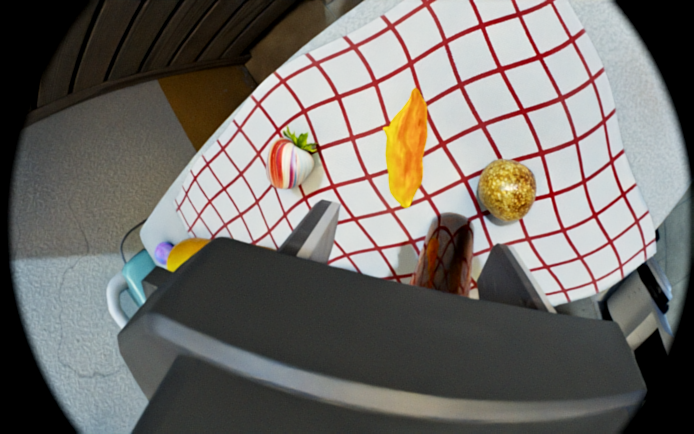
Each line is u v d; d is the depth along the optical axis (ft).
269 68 3.849
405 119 0.792
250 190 1.104
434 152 0.815
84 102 1.858
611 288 1.679
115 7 1.218
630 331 1.211
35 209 1.325
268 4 2.771
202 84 3.191
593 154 0.631
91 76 1.662
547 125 0.660
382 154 0.872
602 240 0.710
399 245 0.983
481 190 0.707
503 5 0.559
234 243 0.176
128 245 1.994
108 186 1.968
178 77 2.911
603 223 0.690
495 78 0.664
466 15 0.611
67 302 1.396
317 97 0.859
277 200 1.078
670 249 2.615
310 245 0.265
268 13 2.914
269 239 1.176
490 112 0.709
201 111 3.067
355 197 0.964
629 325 1.252
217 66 3.412
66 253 1.504
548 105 0.636
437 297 0.167
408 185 0.862
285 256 0.175
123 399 1.457
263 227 1.160
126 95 2.287
